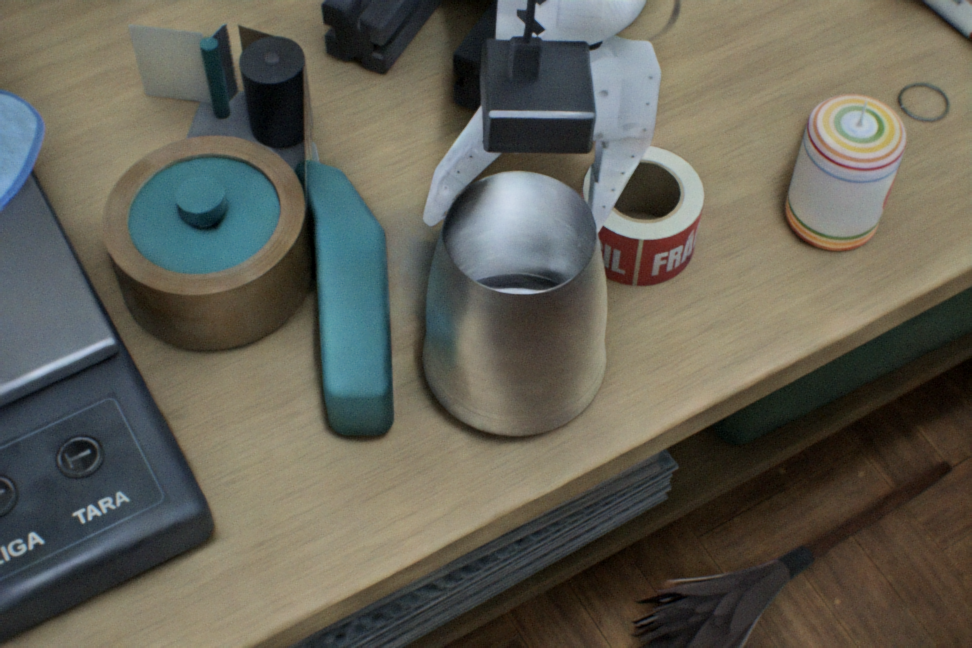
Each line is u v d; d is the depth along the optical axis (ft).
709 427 4.191
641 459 2.415
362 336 2.294
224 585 2.213
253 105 2.603
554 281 2.430
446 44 2.849
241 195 2.415
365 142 2.706
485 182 2.183
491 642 4.731
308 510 2.285
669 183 2.523
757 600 4.635
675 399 2.406
